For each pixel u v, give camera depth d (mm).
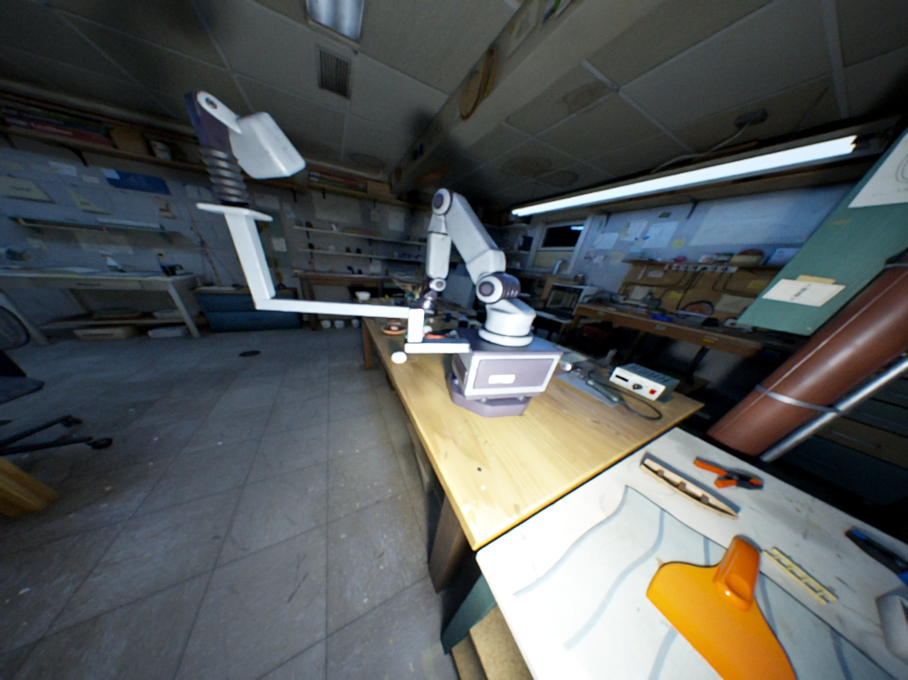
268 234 2457
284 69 1224
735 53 921
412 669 539
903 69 923
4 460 703
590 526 315
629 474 405
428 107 1421
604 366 827
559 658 205
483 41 970
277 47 1093
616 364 1975
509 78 924
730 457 469
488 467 374
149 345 1995
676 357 1992
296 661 536
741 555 284
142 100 1632
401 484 979
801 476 1225
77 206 1854
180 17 990
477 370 438
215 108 250
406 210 2954
